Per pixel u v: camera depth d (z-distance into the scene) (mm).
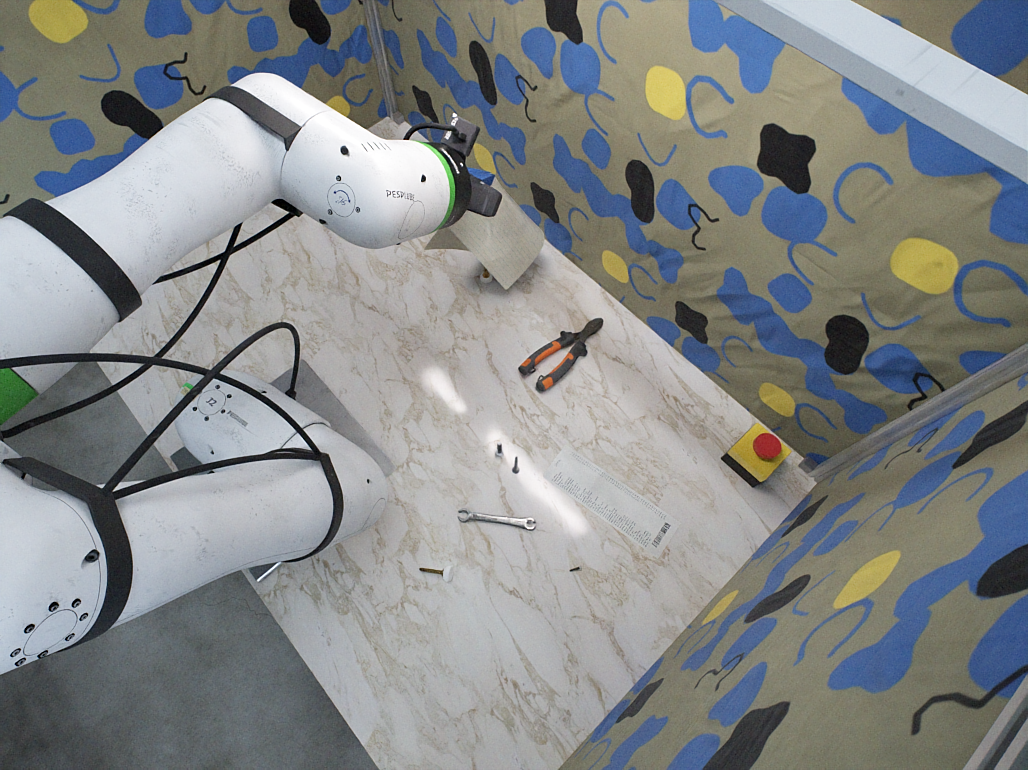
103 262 458
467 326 1077
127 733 1447
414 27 1030
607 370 1034
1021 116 292
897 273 624
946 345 634
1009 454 446
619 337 1061
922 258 592
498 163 1106
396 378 1036
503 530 923
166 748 1432
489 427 994
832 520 694
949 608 342
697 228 811
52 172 912
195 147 509
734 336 898
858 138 565
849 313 705
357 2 1066
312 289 1117
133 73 894
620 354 1047
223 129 523
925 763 258
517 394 1019
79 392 1835
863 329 704
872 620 407
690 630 823
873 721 313
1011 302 553
